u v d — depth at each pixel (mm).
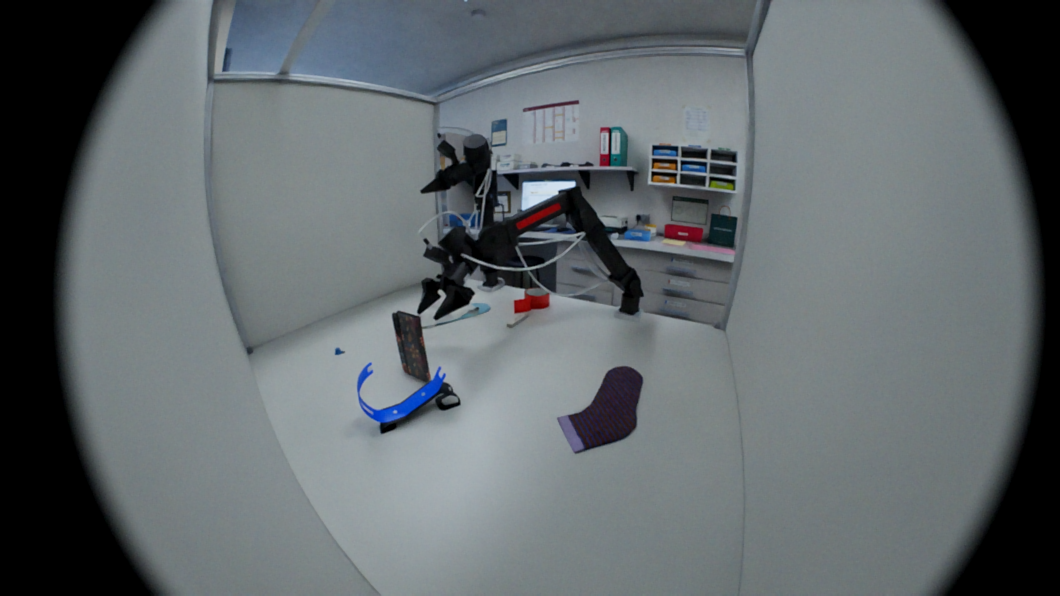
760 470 266
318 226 742
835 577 65
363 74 1915
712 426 421
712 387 526
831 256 210
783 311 340
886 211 115
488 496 314
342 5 867
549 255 2713
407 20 1263
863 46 83
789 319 313
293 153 589
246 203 497
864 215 147
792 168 322
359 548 207
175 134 91
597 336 758
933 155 54
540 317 874
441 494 308
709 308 1604
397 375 559
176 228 110
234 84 327
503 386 549
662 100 1769
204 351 130
